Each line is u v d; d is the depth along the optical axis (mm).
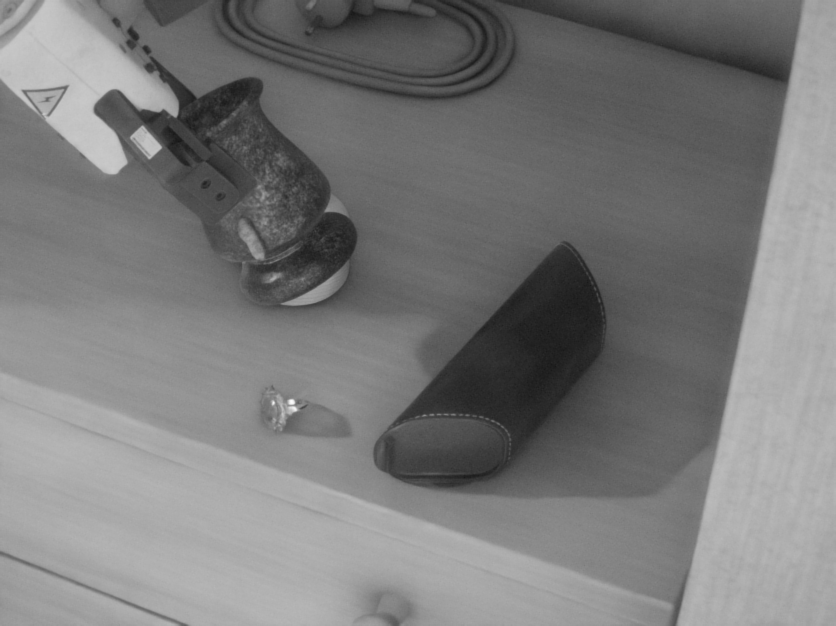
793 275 541
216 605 1109
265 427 997
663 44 1244
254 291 970
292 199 946
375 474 973
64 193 1127
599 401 1005
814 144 507
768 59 1214
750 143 1151
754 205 1111
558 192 1121
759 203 1112
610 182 1127
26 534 1150
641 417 997
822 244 529
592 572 927
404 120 1168
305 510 1007
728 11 1204
